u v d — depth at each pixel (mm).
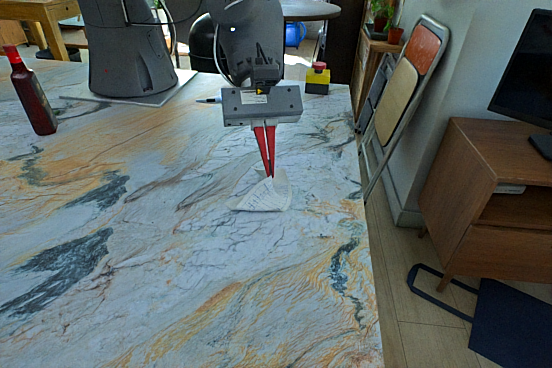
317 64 887
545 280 1089
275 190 546
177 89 883
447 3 1201
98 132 686
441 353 1062
